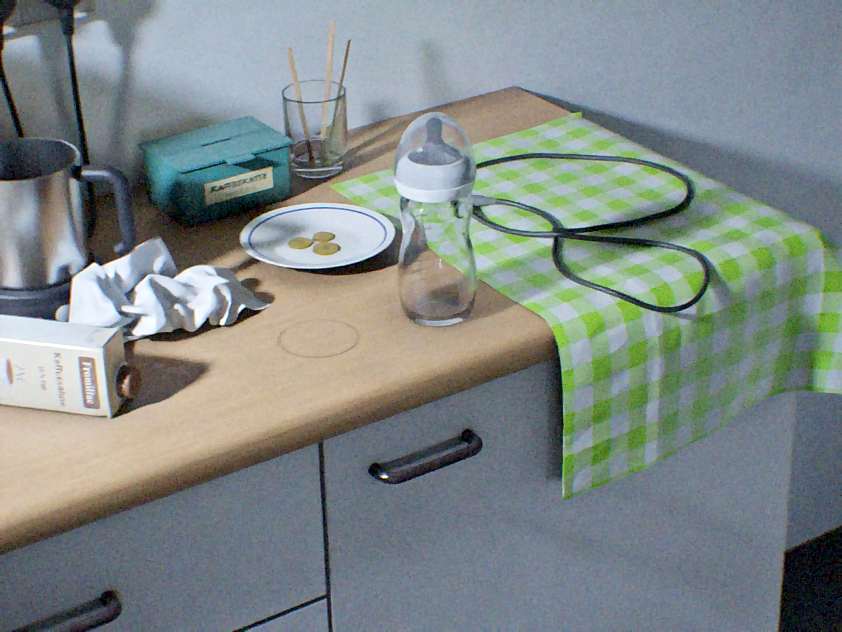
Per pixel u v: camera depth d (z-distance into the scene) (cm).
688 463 186.1
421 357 161.6
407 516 167.3
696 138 239.1
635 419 173.3
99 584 151.0
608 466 173.7
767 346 182.4
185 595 156.4
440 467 163.2
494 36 215.0
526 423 171.4
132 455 148.5
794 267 180.0
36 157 168.8
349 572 165.9
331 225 183.8
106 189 194.1
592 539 182.3
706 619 196.9
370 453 162.1
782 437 192.9
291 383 158.1
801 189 253.7
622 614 189.0
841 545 287.7
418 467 162.2
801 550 282.5
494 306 169.7
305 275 176.2
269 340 164.9
